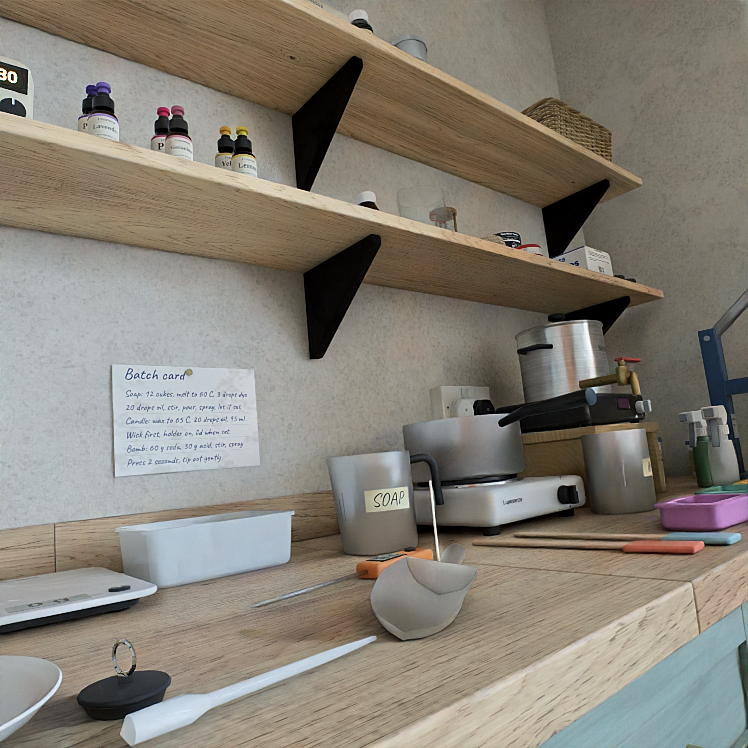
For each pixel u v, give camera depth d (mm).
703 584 408
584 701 294
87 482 708
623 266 1555
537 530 733
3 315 680
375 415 1027
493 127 1117
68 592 489
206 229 767
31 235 716
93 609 457
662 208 1474
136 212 698
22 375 682
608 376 979
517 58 1595
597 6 1624
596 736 329
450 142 1158
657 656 349
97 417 729
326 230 809
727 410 1161
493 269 1052
